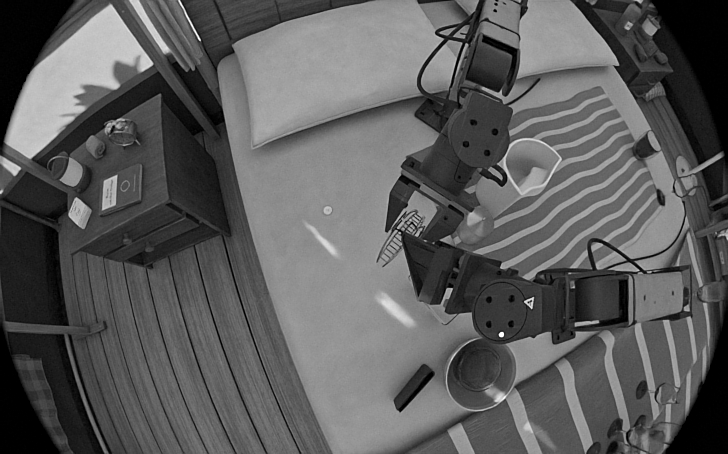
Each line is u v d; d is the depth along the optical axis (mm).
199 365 1258
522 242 793
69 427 923
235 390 1238
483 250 789
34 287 1071
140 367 1244
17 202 991
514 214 807
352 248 792
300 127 790
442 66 783
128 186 809
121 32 695
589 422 681
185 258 1352
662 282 301
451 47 921
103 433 1146
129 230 880
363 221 805
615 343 703
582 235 796
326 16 787
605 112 886
